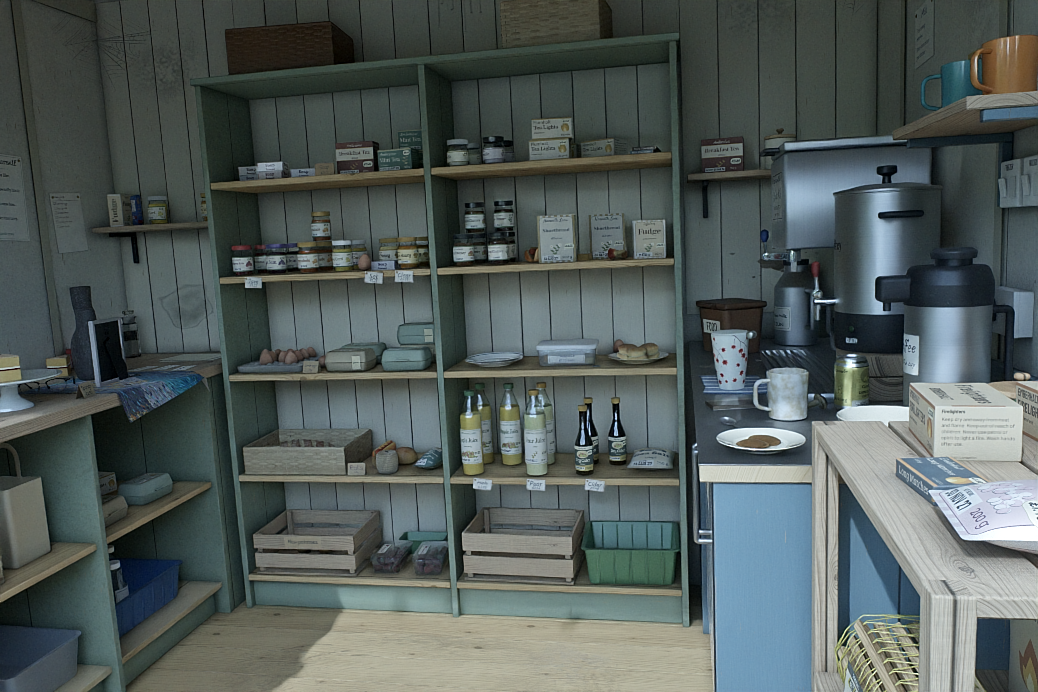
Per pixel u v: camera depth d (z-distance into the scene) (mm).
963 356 1372
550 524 2943
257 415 2993
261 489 3009
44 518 2197
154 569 2790
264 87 2767
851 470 994
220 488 2852
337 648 2601
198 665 2534
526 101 2790
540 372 2597
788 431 1445
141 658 2503
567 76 2752
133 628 2549
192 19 2979
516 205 2862
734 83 2659
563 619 2724
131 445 2871
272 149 2989
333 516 3107
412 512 3092
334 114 2926
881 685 1084
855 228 1732
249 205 2970
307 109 2942
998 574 686
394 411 3046
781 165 2074
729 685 1382
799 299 2541
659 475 2613
